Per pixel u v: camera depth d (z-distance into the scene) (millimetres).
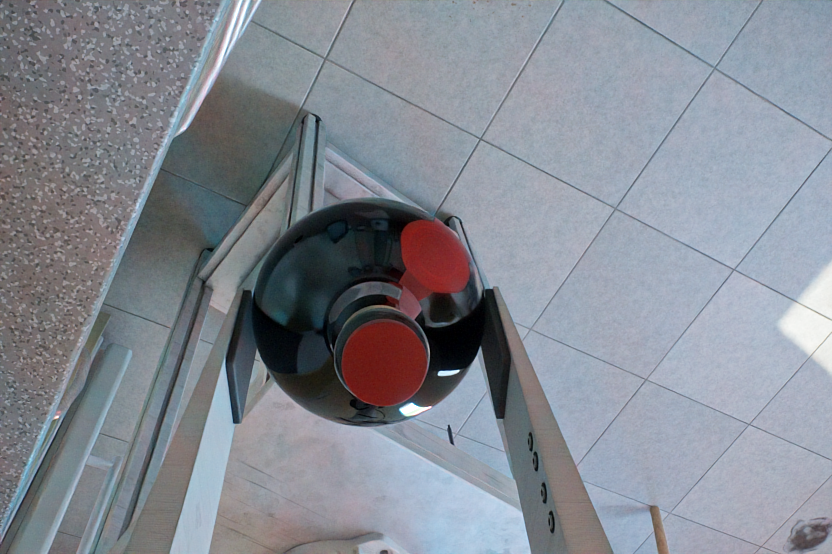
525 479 167
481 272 1350
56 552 1866
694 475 1969
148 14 465
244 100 1396
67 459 1253
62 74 476
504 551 795
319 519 746
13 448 606
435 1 1348
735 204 1605
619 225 1600
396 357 111
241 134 1425
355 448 709
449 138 1471
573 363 1758
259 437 691
